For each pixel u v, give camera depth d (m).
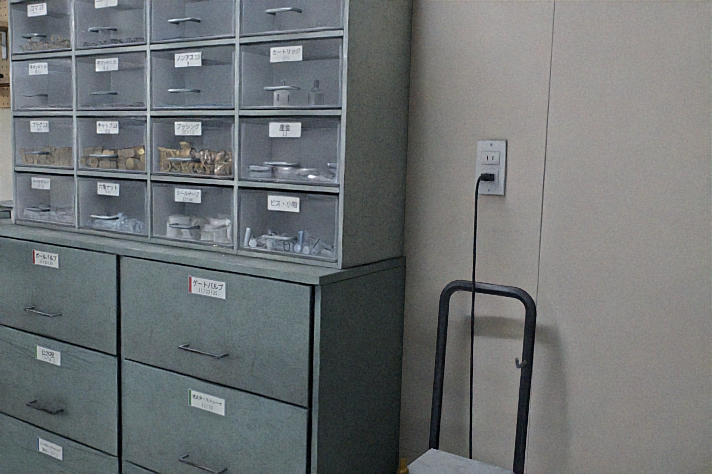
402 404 1.754
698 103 1.344
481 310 1.619
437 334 1.600
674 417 1.414
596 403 1.495
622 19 1.405
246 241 1.639
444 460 1.538
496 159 1.561
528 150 1.529
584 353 1.500
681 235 1.379
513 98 1.538
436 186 1.655
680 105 1.361
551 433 1.554
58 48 1.973
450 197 1.638
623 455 1.474
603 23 1.425
